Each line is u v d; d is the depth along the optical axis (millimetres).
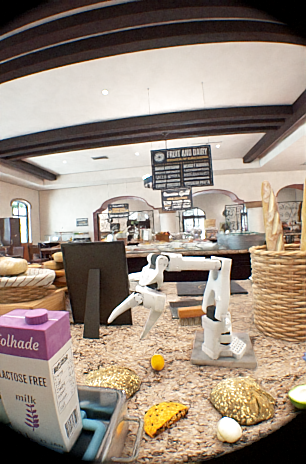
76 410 275
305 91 3899
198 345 555
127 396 385
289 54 2950
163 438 290
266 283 595
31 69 2894
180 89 4052
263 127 5447
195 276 2971
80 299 754
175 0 2073
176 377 450
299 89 3912
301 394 316
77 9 2182
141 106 4617
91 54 2756
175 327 706
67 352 275
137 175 9139
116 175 9270
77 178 9524
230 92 4156
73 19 2247
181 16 2195
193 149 3845
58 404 236
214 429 298
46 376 232
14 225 8211
